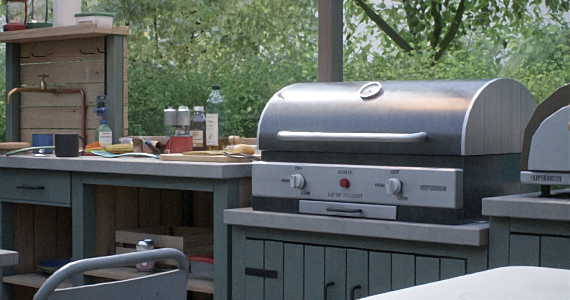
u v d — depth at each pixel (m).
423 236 2.787
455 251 2.770
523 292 1.090
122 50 4.428
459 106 2.825
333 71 3.815
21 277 4.079
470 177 2.816
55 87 4.726
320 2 3.838
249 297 3.239
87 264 1.848
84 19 4.409
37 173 3.917
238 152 3.479
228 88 15.367
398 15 36.292
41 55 4.801
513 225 2.659
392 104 2.972
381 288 2.920
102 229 3.860
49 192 3.872
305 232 3.098
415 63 14.186
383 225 2.869
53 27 4.474
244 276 3.258
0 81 18.992
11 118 4.874
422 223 2.824
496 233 2.691
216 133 3.985
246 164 3.345
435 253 2.810
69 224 4.369
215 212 3.334
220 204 3.319
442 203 2.782
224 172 3.267
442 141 2.817
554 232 2.586
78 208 3.774
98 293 1.880
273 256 3.173
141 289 1.964
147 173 3.476
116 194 3.908
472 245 2.694
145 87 16.186
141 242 3.653
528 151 2.683
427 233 2.778
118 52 4.411
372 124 2.975
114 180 3.644
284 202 3.142
